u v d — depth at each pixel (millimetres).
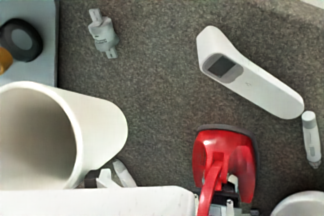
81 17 560
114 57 560
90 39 576
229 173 575
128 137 665
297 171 598
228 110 574
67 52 603
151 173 698
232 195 549
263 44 500
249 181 604
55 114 360
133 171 710
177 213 207
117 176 731
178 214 206
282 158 593
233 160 570
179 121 613
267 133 576
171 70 565
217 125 591
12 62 572
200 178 631
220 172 559
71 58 607
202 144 578
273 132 572
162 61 561
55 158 353
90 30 533
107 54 560
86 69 610
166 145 650
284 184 621
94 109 311
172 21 521
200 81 560
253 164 582
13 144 319
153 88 592
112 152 346
